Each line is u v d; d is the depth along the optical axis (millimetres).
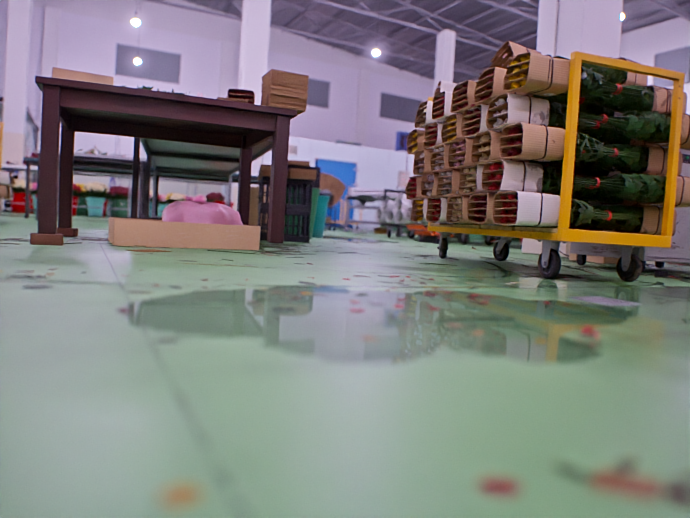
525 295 1504
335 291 1343
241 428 435
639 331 1011
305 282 1483
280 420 458
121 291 1121
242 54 13924
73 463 351
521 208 1937
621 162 2202
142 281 1302
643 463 405
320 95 23052
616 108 2265
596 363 732
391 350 744
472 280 1864
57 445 376
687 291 1937
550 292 1623
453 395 557
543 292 1611
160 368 587
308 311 1022
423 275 1943
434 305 1203
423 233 6212
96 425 418
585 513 327
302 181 4133
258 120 2645
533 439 446
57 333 712
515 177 2049
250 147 3363
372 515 315
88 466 349
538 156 1951
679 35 15874
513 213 2013
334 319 955
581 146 1995
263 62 13952
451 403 530
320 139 23199
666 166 2233
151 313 901
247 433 425
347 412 488
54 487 318
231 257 2234
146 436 405
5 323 748
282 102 2640
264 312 982
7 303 899
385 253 3301
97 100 2342
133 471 348
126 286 1199
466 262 2889
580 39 4317
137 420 435
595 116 2071
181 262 1869
